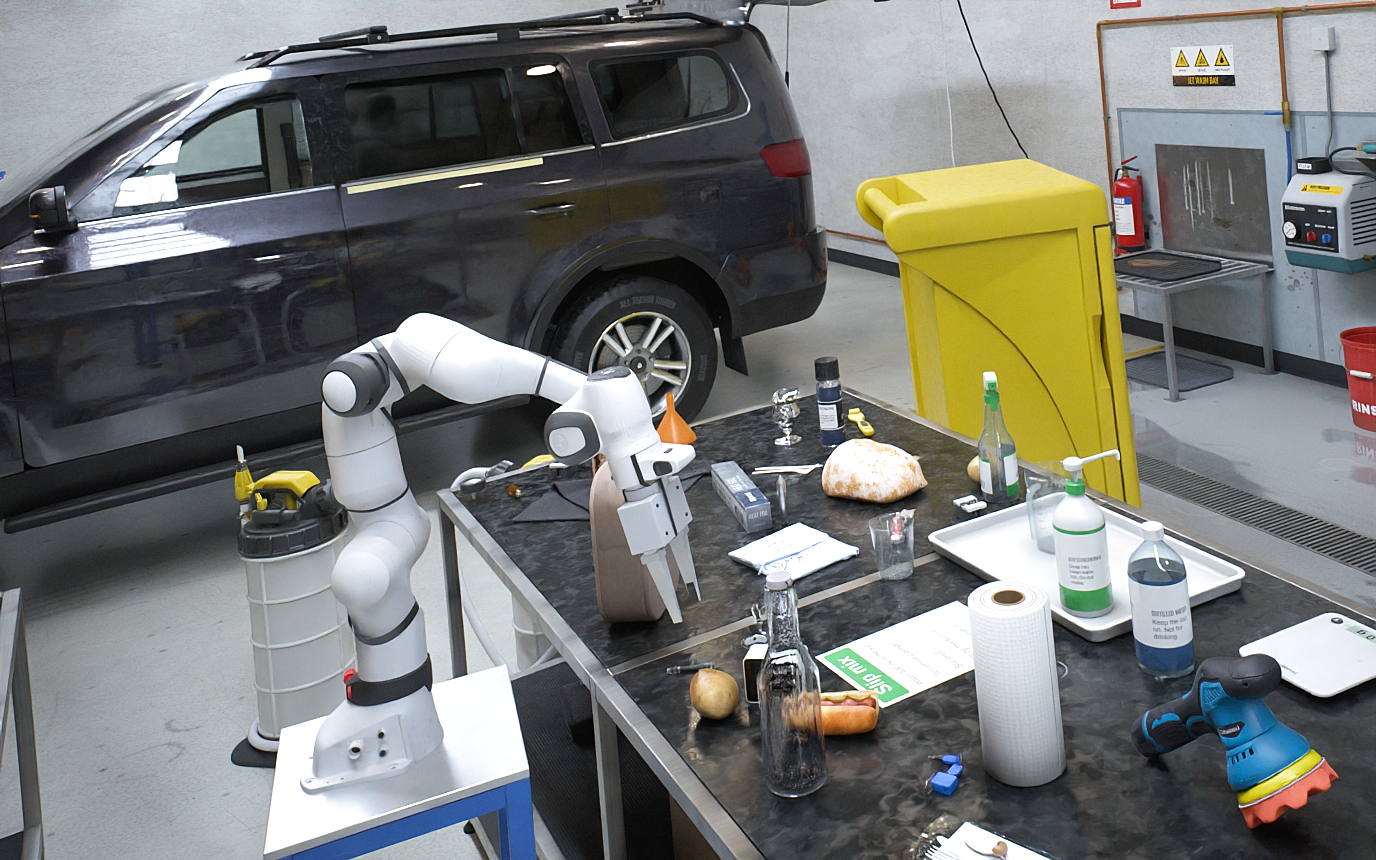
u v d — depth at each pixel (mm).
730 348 6473
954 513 2843
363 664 2345
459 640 3365
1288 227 5857
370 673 2341
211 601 5051
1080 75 7457
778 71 6619
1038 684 1867
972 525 2716
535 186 5840
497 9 10435
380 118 5925
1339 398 5985
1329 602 2327
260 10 9647
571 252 5887
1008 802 1845
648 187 6068
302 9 9775
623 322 6081
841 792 1904
